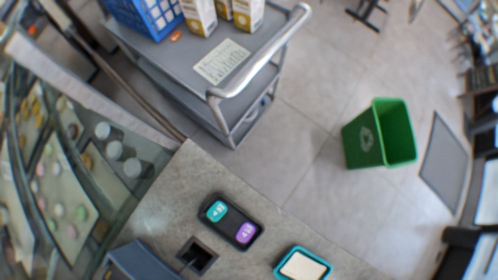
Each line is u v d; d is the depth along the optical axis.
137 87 1.457
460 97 1.511
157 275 0.271
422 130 1.375
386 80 1.501
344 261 0.337
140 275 0.237
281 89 1.448
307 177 1.276
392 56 1.590
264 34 0.562
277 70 0.921
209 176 0.390
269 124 1.374
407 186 1.242
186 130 1.358
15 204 0.172
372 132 0.924
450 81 1.567
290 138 1.348
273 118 1.386
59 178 0.382
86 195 0.376
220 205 0.367
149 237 0.350
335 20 1.685
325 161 1.305
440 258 1.006
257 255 0.346
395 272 1.036
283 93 1.439
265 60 0.435
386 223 1.169
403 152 0.930
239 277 0.332
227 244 0.352
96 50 1.607
